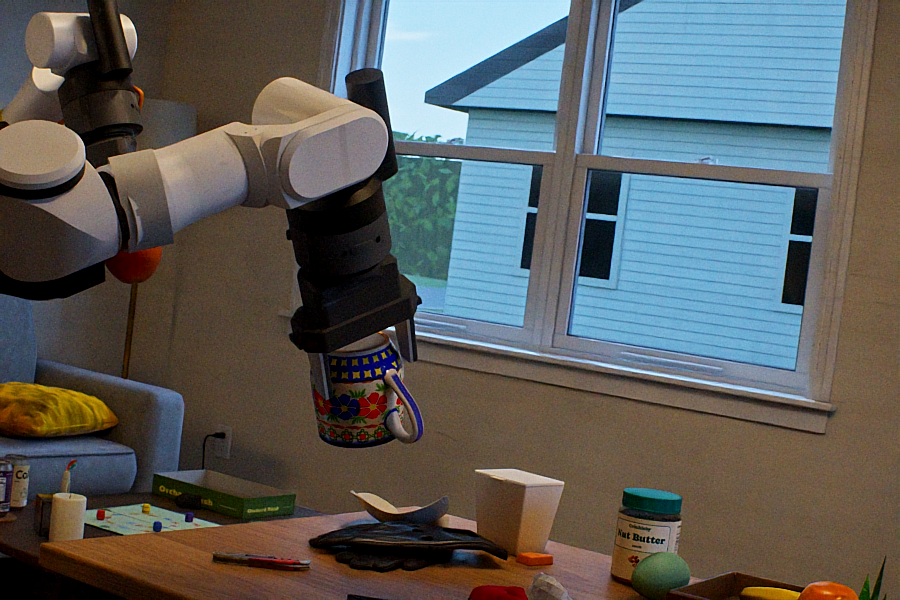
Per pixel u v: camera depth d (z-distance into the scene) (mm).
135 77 5324
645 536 1826
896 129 3745
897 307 3725
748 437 3961
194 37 5331
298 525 1965
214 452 5174
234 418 5122
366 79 1280
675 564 1754
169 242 1171
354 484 4783
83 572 1620
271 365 5026
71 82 1682
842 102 3838
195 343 5254
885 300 3746
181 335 5300
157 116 4943
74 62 1691
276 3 5090
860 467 3766
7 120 1804
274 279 5035
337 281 1322
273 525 1944
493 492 1962
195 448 5233
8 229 1124
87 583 1617
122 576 1581
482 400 4494
